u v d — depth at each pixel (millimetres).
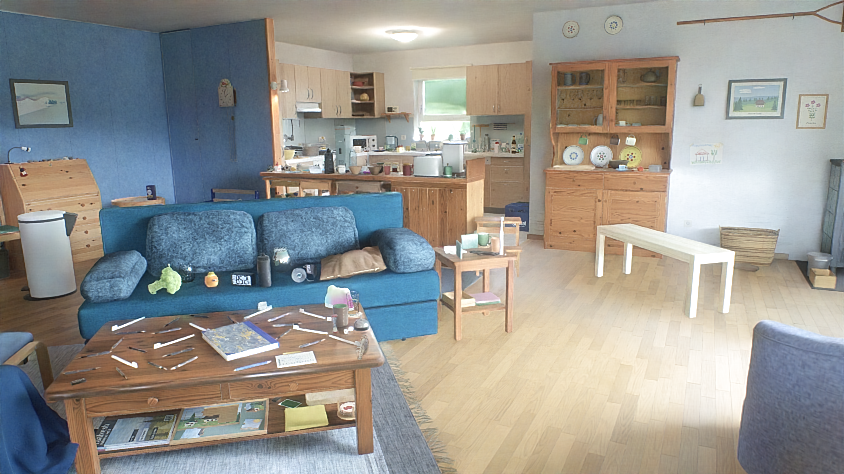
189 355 2297
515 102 8256
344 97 9004
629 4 5727
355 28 7036
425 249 3515
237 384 2187
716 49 5454
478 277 5026
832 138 5162
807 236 5399
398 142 9629
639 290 4597
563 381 3015
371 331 2551
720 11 5378
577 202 5871
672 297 4399
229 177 6875
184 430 2338
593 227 5849
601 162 6086
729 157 5579
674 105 5584
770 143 5397
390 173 5872
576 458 2320
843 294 4383
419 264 3492
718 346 3432
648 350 3397
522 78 8145
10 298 4623
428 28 7130
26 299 4572
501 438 2481
